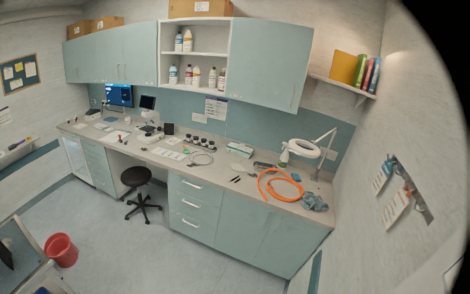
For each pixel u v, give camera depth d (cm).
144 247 190.8
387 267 43.3
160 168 249.5
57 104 205.8
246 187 133.7
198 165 149.0
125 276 163.1
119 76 159.9
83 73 179.9
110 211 225.8
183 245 196.6
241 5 107.8
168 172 156.1
